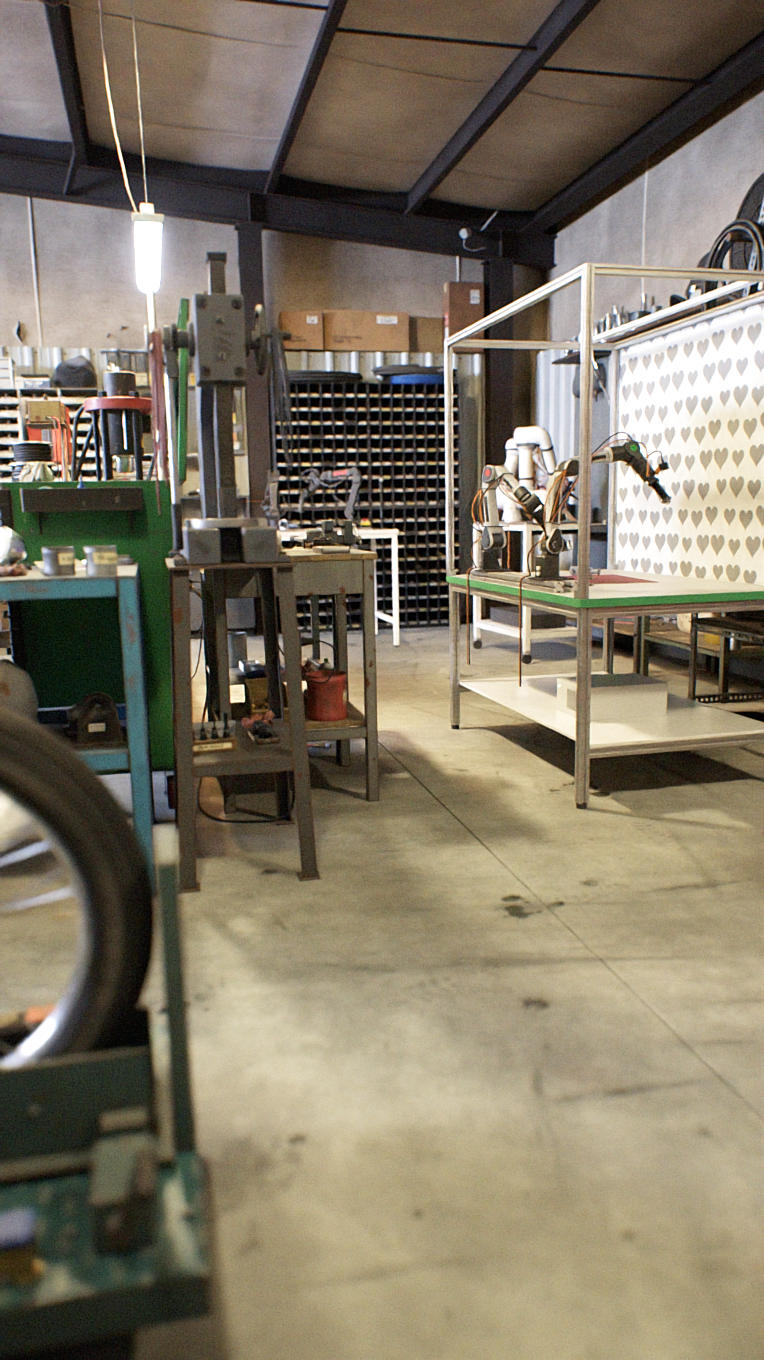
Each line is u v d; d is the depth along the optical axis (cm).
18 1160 132.0
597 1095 178.4
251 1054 194.3
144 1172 108.0
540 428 667.5
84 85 692.3
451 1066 188.6
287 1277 137.3
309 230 834.7
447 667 669.0
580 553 331.2
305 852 285.5
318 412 855.1
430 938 245.3
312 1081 184.6
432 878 285.4
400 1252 141.5
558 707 403.1
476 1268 138.3
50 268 824.0
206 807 359.4
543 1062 189.3
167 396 274.8
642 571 462.9
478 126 660.8
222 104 699.6
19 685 269.4
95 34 614.6
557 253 885.4
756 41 565.2
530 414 938.9
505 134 718.7
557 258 885.8
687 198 672.6
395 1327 128.5
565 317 875.8
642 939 242.3
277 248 861.3
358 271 879.4
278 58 628.8
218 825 338.2
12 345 827.9
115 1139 127.3
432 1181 156.4
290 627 278.9
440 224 864.9
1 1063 135.9
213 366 269.3
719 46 576.2
